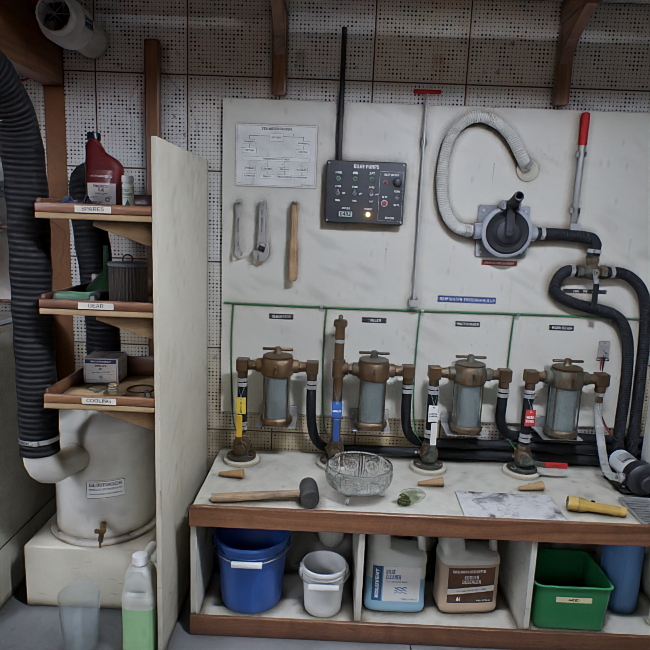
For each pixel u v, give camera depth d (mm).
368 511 1733
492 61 1913
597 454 2143
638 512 1765
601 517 1751
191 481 1931
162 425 1564
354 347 2075
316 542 2067
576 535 1680
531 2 1879
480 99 1935
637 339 2051
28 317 1545
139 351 2108
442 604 1849
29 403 1588
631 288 2020
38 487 2031
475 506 1781
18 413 1607
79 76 1946
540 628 1801
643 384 2012
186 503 1874
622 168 1950
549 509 1781
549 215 1982
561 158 1949
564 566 1973
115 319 1531
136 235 1491
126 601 1638
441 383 2092
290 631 1758
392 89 1934
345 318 2058
